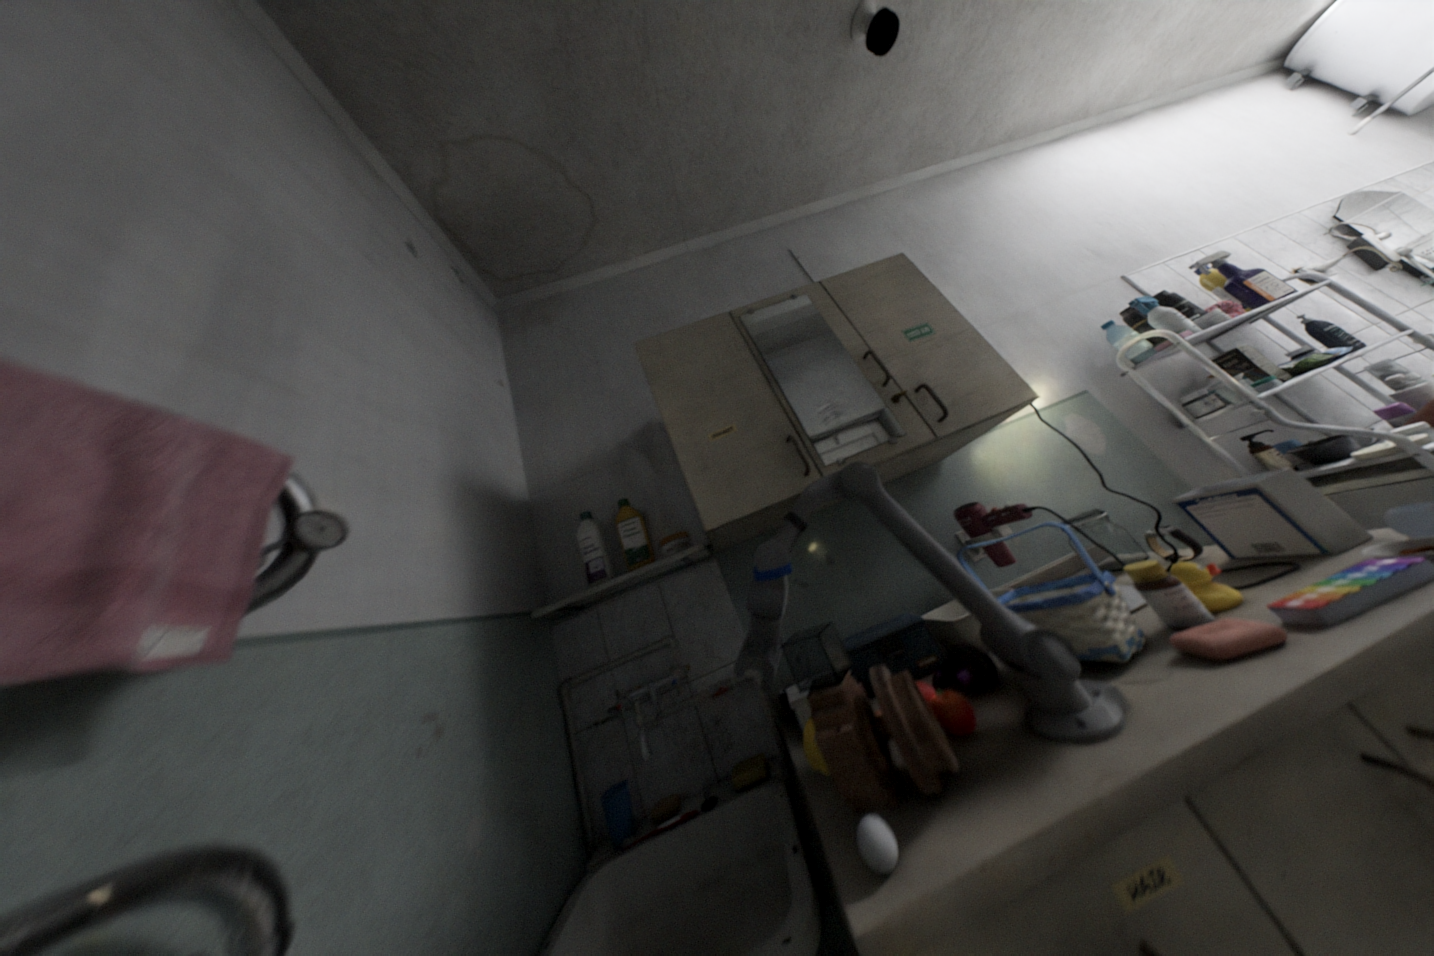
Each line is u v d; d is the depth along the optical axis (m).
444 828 0.498
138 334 0.385
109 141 0.425
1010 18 1.269
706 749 0.836
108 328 0.365
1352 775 0.344
